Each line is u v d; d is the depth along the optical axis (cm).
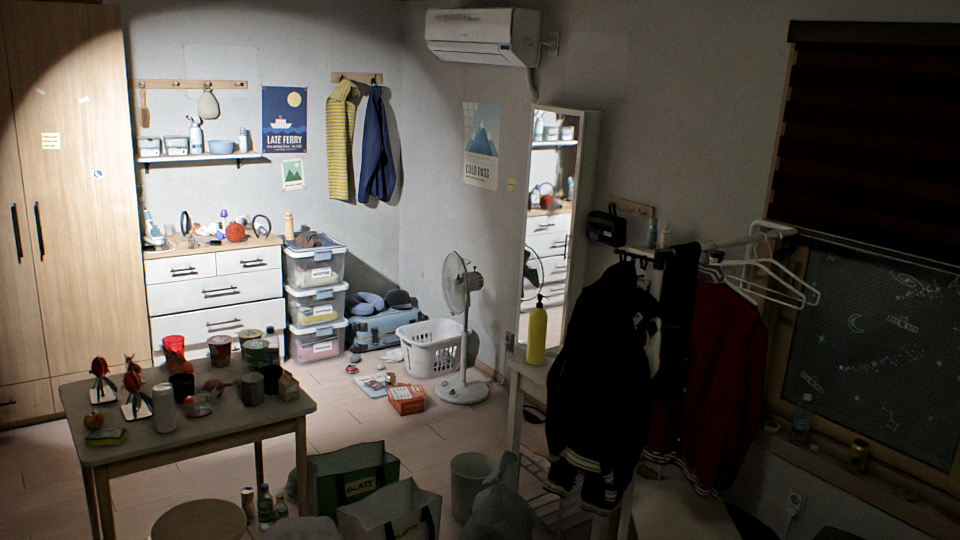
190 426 244.0
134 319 386.5
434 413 411.5
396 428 393.2
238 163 453.7
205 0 416.7
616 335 221.2
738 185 293.7
